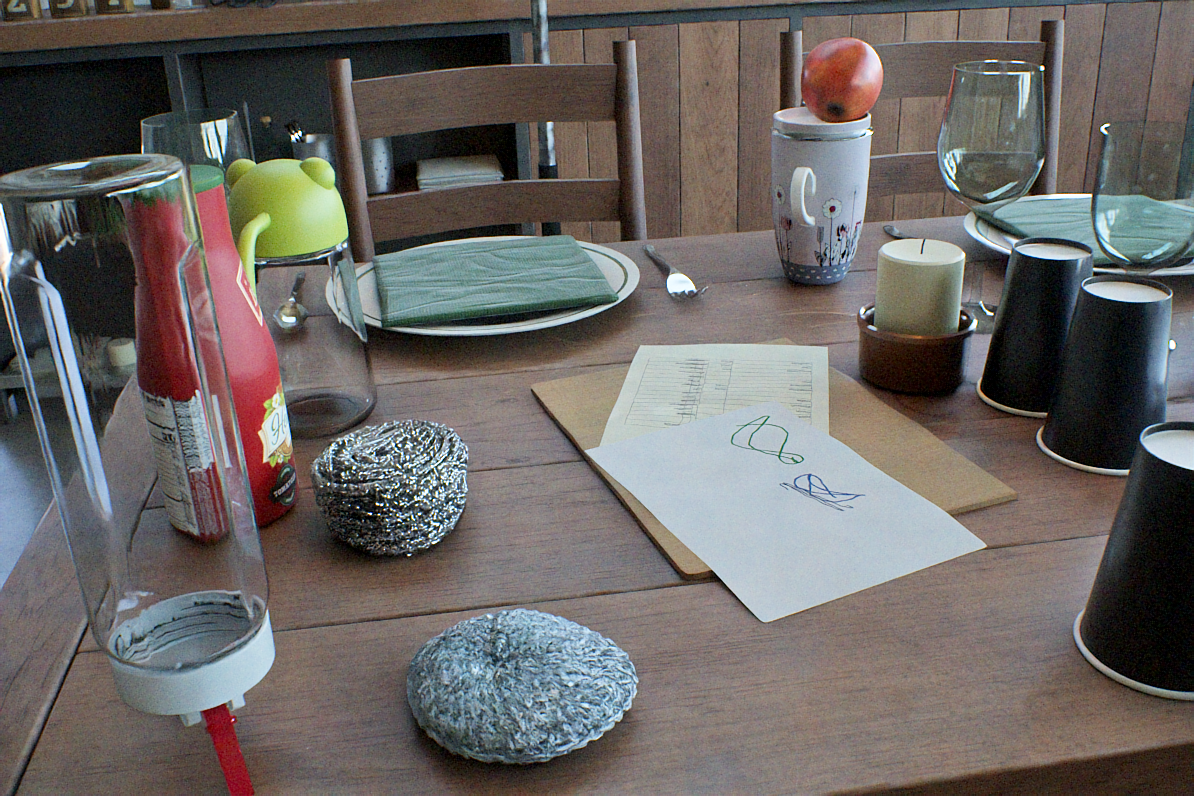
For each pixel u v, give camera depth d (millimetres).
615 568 619
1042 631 552
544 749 472
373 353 924
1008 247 1050
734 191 2672
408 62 2686
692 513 661
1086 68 2672
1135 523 498
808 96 980
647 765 479
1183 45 2683
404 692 529
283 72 2654
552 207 1414
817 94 968
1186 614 490
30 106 2601
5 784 481
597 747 490
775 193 1012
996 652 538
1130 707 498
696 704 514
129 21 2305
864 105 973
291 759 490
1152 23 2649
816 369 844
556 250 1062
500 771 479
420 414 813
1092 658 526
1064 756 473
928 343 788
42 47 2300
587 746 491
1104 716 494
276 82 2661
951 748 480
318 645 565
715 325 952
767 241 1166
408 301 946
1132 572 502
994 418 773
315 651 561
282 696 530
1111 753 474
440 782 474
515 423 793
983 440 741
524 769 480
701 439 747
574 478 716
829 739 489
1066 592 581
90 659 561
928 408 789
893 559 613
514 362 895
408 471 638
